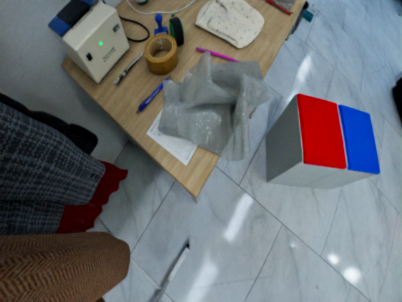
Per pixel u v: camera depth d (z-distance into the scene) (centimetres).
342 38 161.7
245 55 51.4
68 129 36.1
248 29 52.4
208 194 114.8
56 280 10.3
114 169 75.8
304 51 151.0
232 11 55.7
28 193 25.4
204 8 57.6
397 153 123.1
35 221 30.2
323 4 179.3
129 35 54.3
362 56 155.9
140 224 109.4
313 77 142.3
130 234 107.6
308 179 97.3
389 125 131.4
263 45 52.9
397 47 171.1
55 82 55.0
